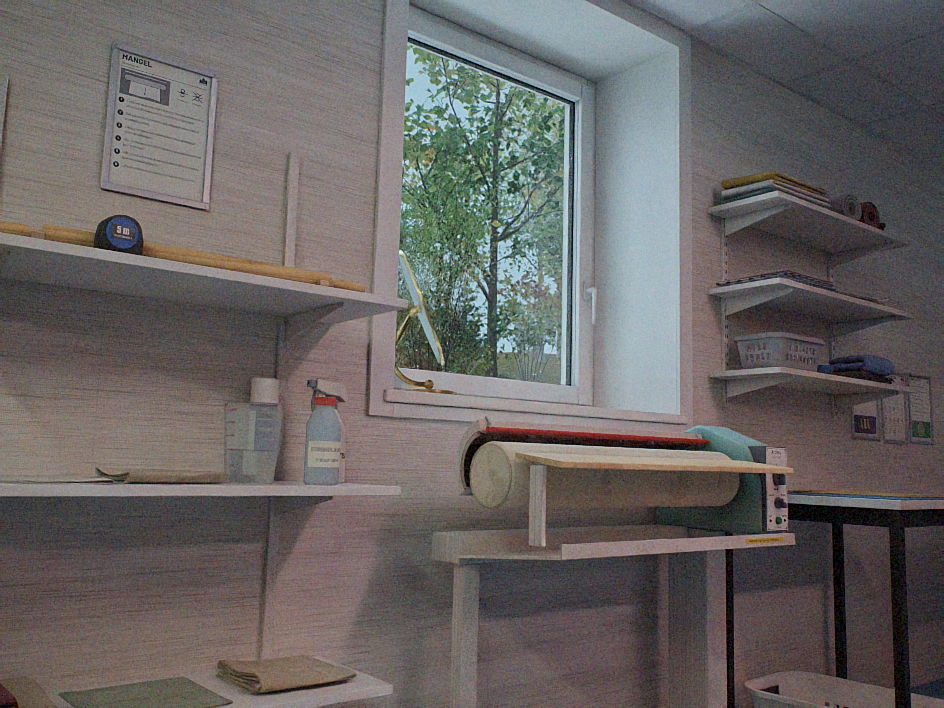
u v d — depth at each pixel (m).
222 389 1.823
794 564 3.098
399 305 1.760
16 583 1.552
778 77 3.255
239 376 1.849
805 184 2.902
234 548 1.810
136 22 1.775
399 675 2.034
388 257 2.098
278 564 1.868
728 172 3.049
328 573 1.941
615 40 2.878
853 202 3.025
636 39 2.868
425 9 2.715
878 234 3.130
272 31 1.969
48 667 1.573
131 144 1.745
